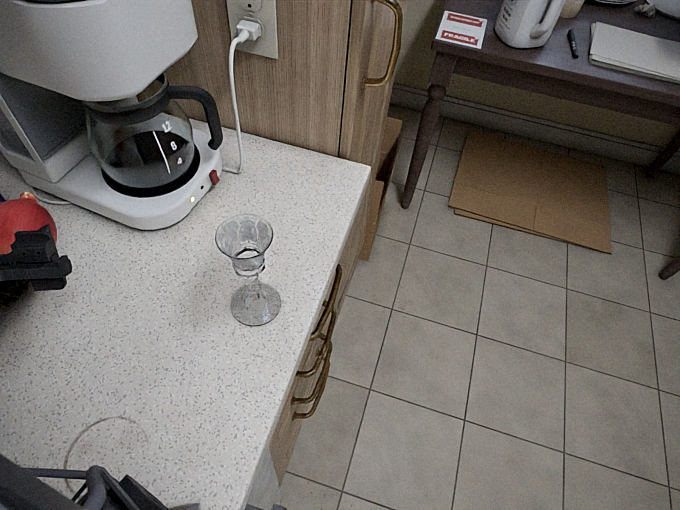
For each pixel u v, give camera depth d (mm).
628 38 1349
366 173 741
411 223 1879
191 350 550
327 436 1376
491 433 1413
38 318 561
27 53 437
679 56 1309
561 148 2213
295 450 1348
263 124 756
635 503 1324
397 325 1606
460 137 2212
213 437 495
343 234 667
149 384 523
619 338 1633
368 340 1566
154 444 487
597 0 1455
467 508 1289
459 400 1466
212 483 469
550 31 1275
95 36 417
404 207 1913
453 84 2162
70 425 492
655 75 1255
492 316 1651
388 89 1022
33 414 496
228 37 647
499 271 1768
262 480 755
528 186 2026
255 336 565
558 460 1379
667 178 2138
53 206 661
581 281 1766
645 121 2026
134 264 614
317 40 609
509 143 2186
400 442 1380
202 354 548
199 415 507
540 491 1327
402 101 2297
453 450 1376
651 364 1583
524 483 1336
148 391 518
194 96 575
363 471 1327
